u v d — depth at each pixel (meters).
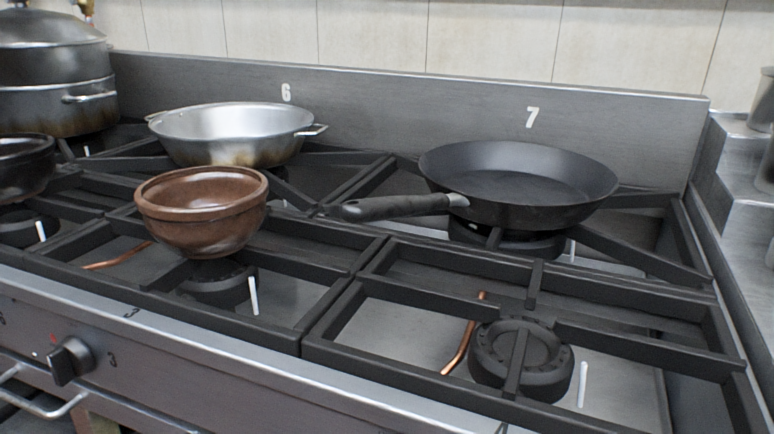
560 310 0.791
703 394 0.497
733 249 0.581
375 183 0.826
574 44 0.869
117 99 1.175
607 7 0.828
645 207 0.754
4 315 0.574
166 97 1.114
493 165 0.819
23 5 0.937
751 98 0.801
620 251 0.594
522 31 0.893
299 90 0.976
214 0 1.111
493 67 0.937
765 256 0.554
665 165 0.776
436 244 0.596
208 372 0.460
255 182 0.584
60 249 0.576
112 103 1.038
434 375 0.390
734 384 0.390
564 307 0.559
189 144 0.740
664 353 0.417
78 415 0.656
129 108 1.172
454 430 0.361
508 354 0.457
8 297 0.553
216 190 0.611
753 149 0.651
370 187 0.808
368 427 0.404
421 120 0.903
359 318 0.761
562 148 0.827
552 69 0.899
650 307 0.515
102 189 0.781
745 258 0.561
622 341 0.428
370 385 0.399
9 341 0.596
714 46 0.793
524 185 0.755
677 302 0.502
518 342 0.417
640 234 0.865
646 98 0.750
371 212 0.475
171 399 0.504
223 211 0.493
